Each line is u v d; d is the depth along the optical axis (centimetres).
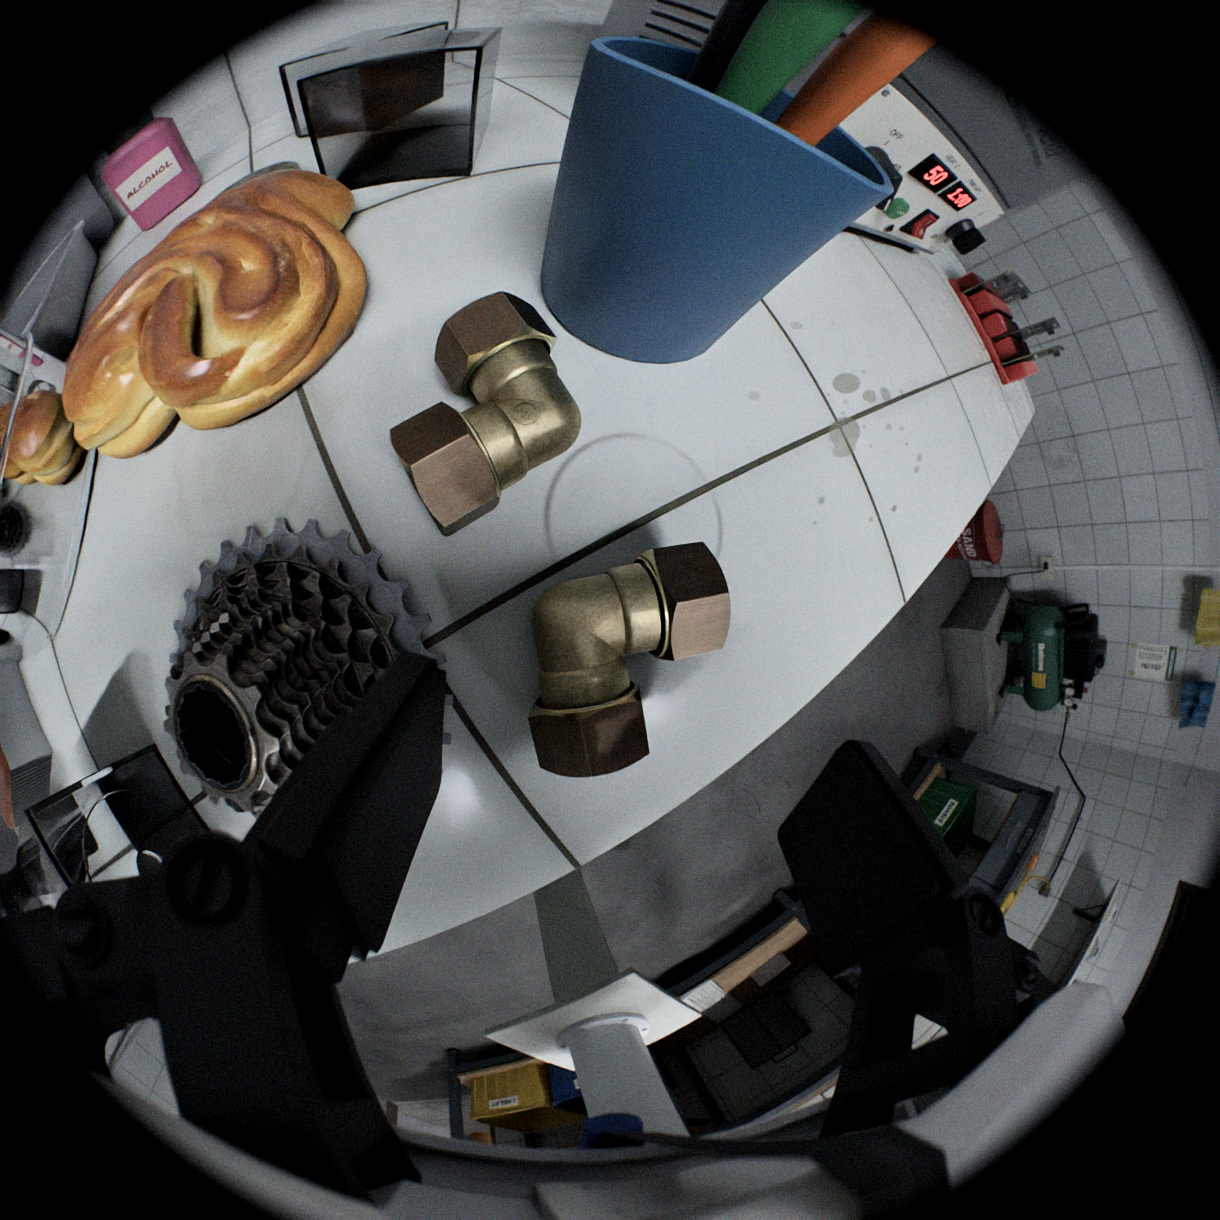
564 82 9.5
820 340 14.3
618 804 12.9
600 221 6.3
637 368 12.2
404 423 8.1
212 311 5.2
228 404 7.5
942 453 17.2
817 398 14.2
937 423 17.1
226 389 6.8
